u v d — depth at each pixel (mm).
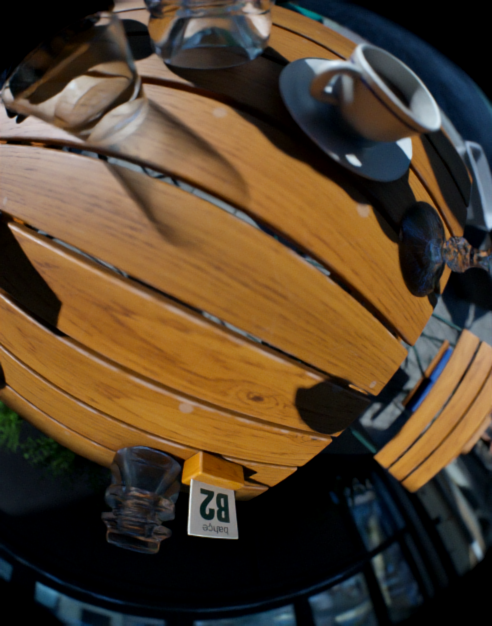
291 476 860
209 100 70
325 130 73
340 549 586
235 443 172
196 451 176
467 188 81
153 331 123
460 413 220
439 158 75
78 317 115
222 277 114
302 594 300
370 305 135
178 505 704
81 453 179
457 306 981
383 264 116
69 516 377
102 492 567
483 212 262
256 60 53
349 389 164
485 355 190
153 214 97
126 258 105
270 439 174
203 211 99
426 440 277
